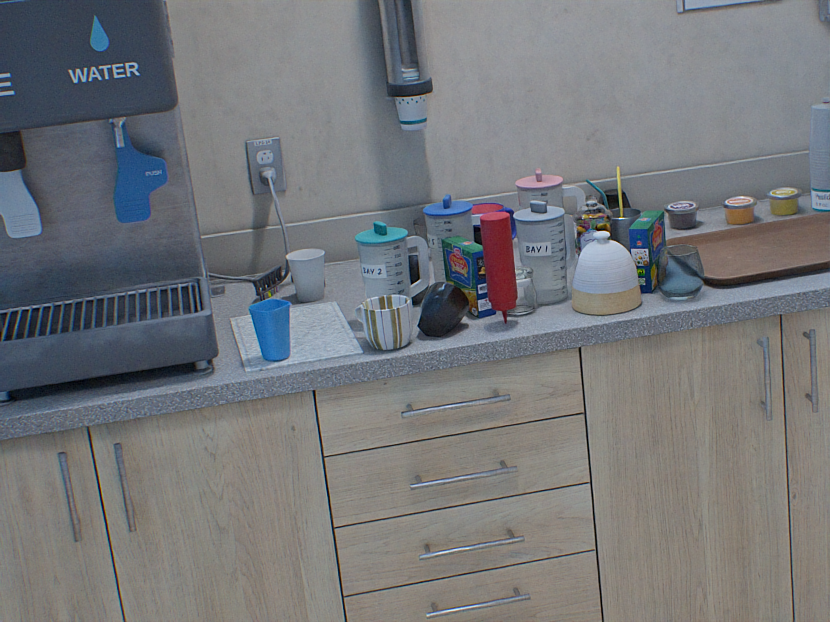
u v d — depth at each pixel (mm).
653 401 3072
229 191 3401
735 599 3241
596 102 3531
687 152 3613
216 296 3321
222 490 2923
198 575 2959
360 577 3036
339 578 3062
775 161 3652
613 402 3053
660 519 3149
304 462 2944
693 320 2998
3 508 2838
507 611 3129
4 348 2761
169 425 2865
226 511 2936
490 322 3016
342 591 3058
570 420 3043
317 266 3215
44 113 2684
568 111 3522
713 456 3136
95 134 2931
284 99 3372
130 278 3022
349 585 3035
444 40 3414
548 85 3495
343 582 3031
